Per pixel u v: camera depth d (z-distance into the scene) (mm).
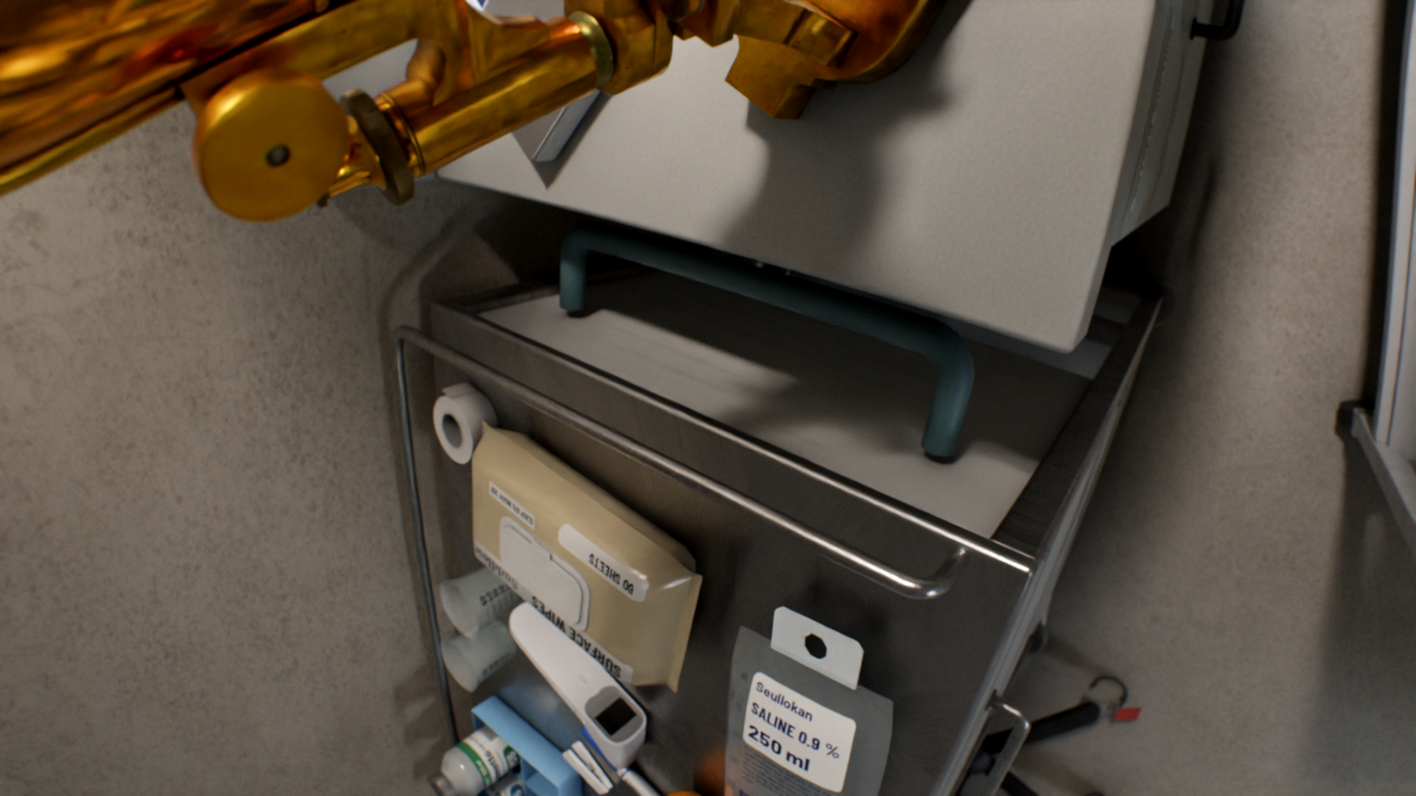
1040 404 488
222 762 508
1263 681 1034
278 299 448
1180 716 1148
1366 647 910
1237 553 1018
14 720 362
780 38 254
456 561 624
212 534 456
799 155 321
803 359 513
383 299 518
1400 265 631
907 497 356
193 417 421
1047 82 246
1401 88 593
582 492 431
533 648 515
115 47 103
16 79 95
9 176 110
